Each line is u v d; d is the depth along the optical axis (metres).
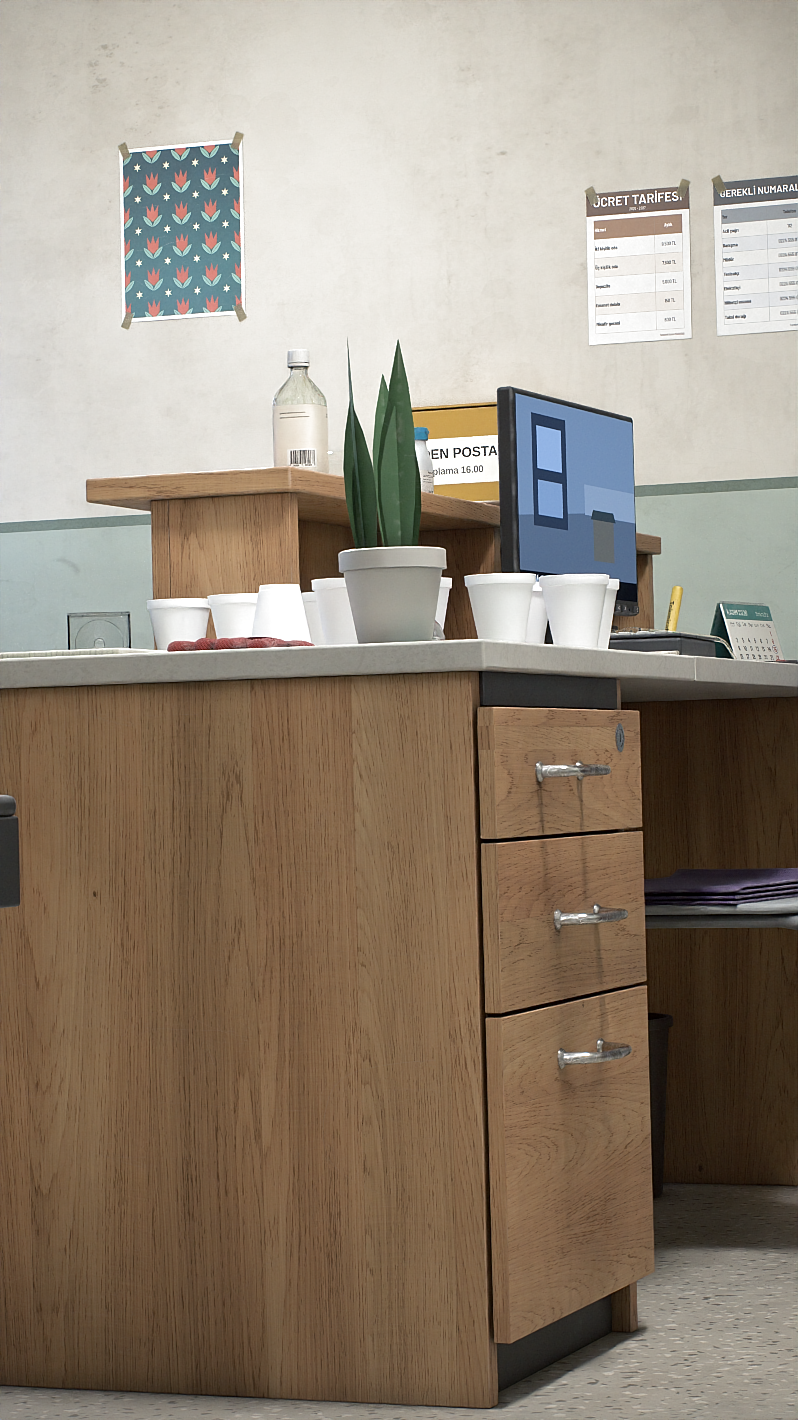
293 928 3.361
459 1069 3.295
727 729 4.998
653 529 6.567
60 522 7.042
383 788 3.326
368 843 3.332
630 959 3.669
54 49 7.055
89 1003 3.443
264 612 3.814
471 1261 3.289
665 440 6.559
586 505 4.787
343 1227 3.339
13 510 7.083
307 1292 3.353
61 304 7.045
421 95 6.751
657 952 5.036
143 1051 3.421
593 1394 3.345
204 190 6.924
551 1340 3.522
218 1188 3.389
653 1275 4.119
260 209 6.879
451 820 3.300
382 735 3.327
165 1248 3.410
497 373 6.688
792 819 4.961
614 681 3.707
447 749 3.302
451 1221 3.297
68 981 3.452
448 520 4.664
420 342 6.748
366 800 3.333
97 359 7.013
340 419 6.811
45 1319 3.459
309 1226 3.352
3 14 7.100
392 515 3.405
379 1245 3.325
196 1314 3.397
